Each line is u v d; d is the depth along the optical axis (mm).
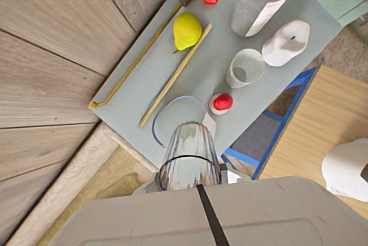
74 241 90
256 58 372
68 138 477
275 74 374
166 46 379
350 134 405
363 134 403
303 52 364
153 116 405
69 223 104
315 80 391
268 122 979
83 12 248
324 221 77
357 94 391
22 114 293
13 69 229
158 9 387
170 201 108
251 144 1004
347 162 365
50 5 207
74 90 355
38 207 582
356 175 341
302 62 368
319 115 402
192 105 395
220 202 100
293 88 1178
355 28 1085
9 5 178
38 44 229
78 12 240
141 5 329
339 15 683
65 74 301
